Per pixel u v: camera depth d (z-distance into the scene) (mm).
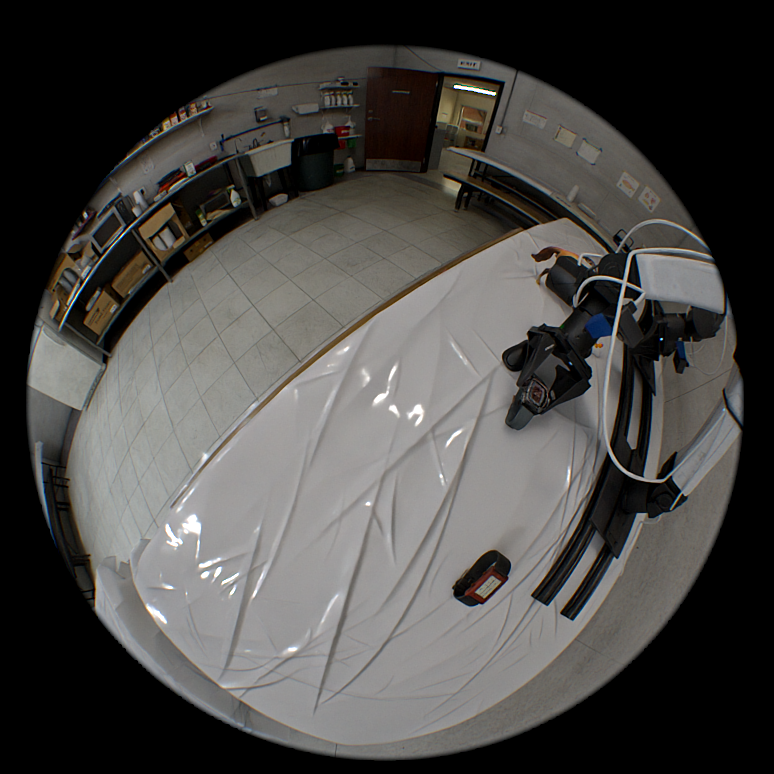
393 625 197
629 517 207
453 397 296
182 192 866
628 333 123
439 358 311
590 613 163
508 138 932
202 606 167
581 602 165
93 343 727
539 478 268
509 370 315
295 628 184
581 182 818
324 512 245
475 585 181
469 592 178
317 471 259
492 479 266
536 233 478
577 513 250
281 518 237
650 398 305
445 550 237
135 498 757
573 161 651
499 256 394
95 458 738
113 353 1063
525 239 446
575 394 221
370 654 175
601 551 217
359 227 1502
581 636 199
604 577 196
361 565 227
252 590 198
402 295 721
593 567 206
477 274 365
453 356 315
